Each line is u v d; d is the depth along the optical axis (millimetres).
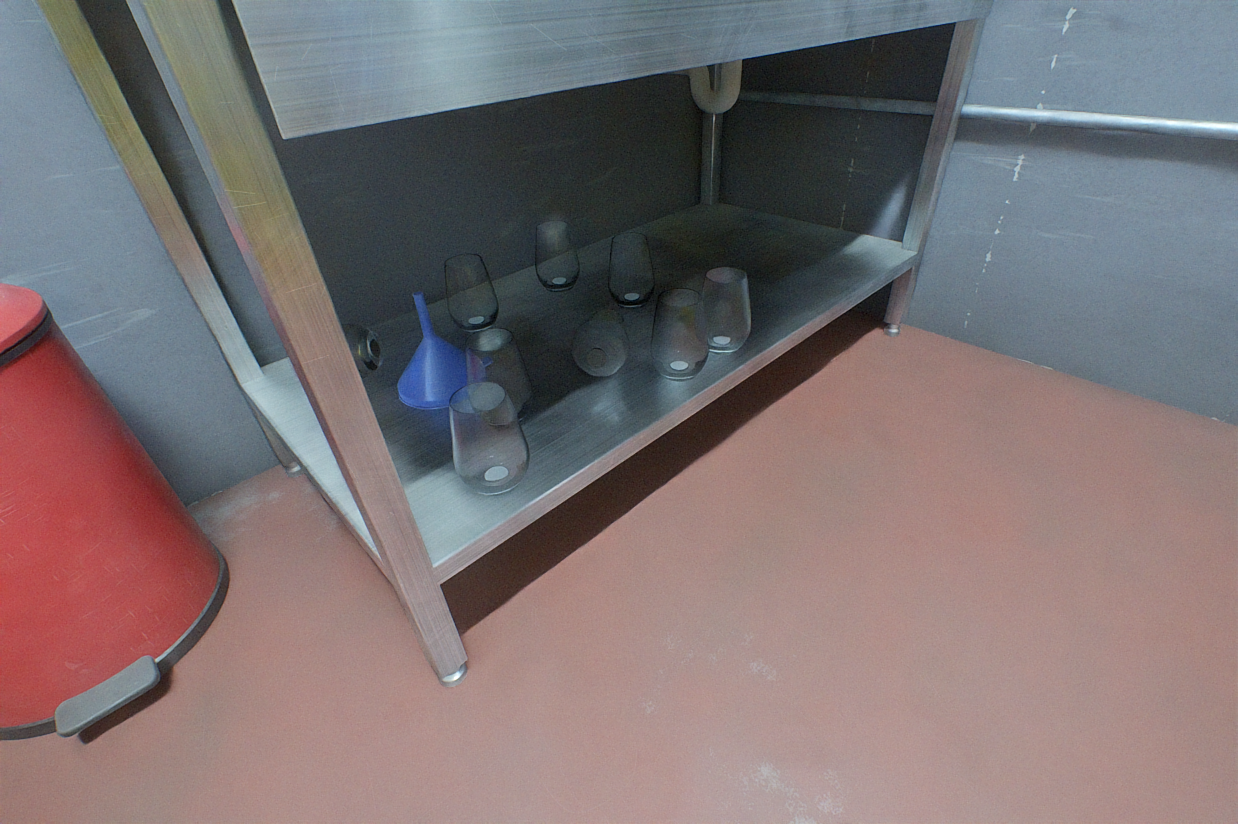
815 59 1224
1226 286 924
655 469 978
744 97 1348
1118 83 911
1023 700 638
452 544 601
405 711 664
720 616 743
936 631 711
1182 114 876
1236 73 821
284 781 610
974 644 694
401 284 1064
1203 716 615
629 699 662
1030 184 1051
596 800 580
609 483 956
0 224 687
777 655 696
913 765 591
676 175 1453
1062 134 987
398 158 972
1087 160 979
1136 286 1006
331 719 660
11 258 705
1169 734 603
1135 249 985
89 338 786
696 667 689
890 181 1224
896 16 736
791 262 1163
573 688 675
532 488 664
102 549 628
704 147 1431
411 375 811
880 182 1239
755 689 663
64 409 589
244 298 896
